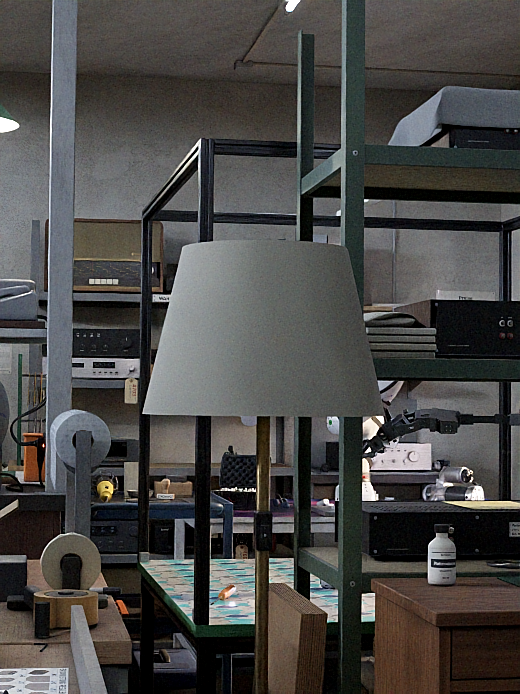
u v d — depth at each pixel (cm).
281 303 206.5
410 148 252.3
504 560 265.2
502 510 273.4
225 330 206.3
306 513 291.9
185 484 474.2
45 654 210.8
